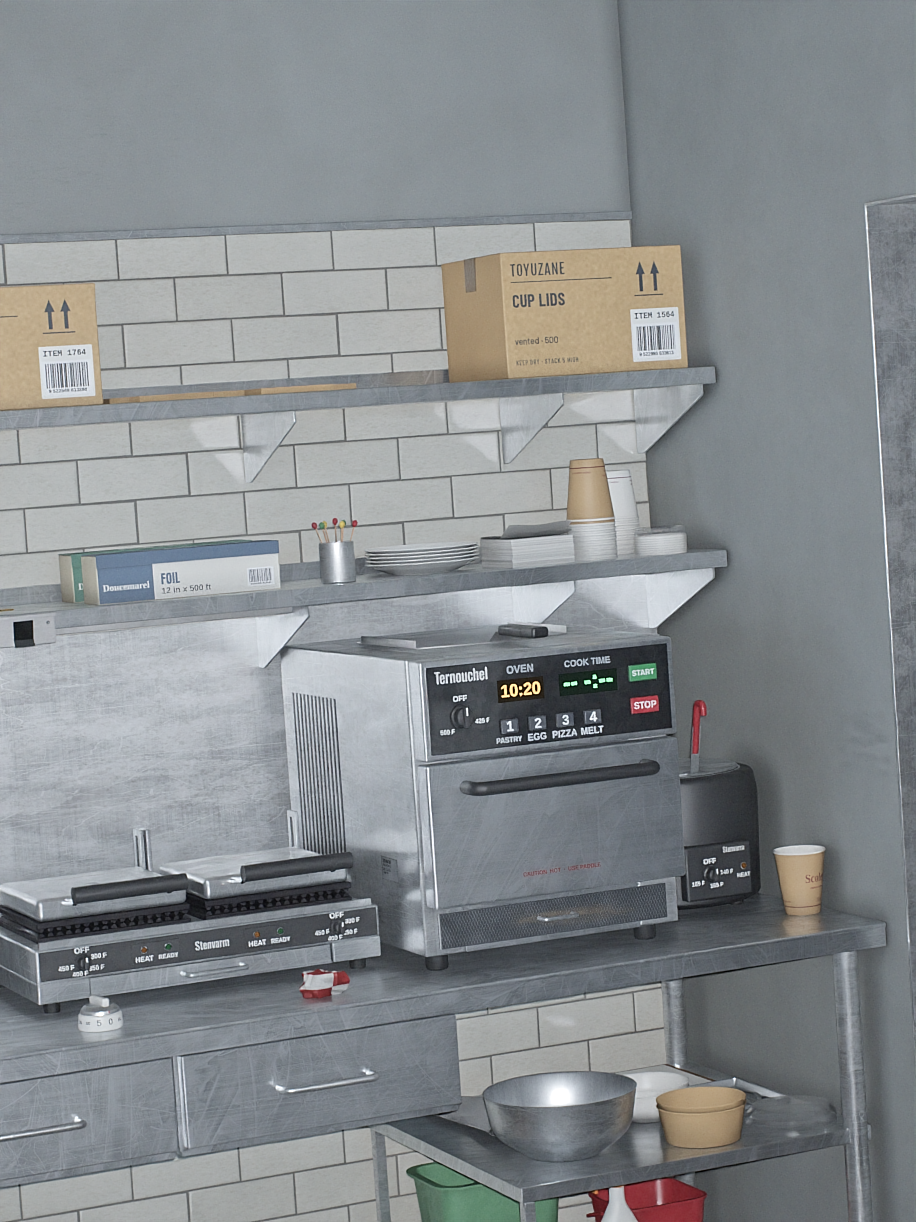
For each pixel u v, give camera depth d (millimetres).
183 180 5273
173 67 5259
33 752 5189
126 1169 5284
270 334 5347
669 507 5593
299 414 5374
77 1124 4427
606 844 4874
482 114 5501
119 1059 4477
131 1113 4500
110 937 4723
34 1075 4425
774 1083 5417
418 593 5151
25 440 5171
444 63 5468
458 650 4895
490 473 5531
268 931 4819
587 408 5606
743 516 5338
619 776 4818
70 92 5185
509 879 4805
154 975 4753
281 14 5337
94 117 5204
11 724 5172
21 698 5178
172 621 5013
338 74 5385
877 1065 5082
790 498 5182
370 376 5412
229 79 5302
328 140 5381
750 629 5351
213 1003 4698
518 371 5233
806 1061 5303
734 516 5368
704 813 5182
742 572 5360
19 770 5180
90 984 4712
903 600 4921
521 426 5448
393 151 5432
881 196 4832
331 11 5376
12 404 4875
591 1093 5119
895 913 4986
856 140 4886
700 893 5169
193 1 5270
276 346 5353
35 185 5165
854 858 5091
